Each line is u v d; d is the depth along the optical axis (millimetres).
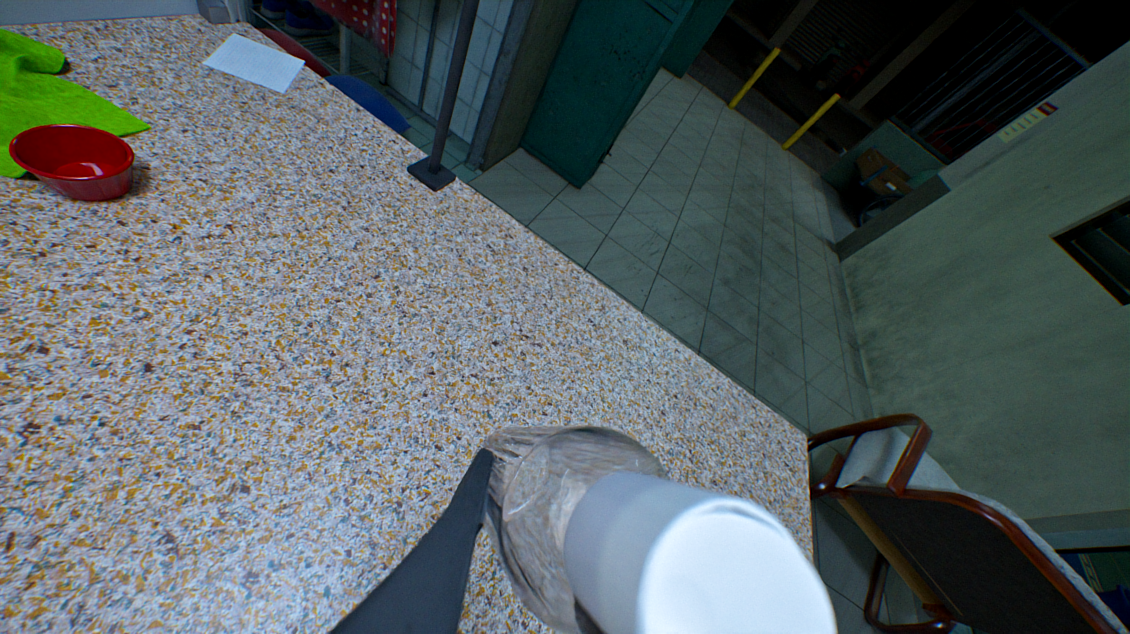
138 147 458
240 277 427
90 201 403
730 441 616
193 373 361
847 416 2409
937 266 2842
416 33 1972
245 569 305
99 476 299
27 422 298
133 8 556
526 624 366
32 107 404
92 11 524
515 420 475
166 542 295
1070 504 1564
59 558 269
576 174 2438
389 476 384
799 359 2534
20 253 354
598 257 2195
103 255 381
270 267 448
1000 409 1966
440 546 73
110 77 493
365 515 358
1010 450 1832
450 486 403
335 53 2177
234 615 290
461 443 432
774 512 574
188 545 299
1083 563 2653
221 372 371
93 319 350
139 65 522
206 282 409
